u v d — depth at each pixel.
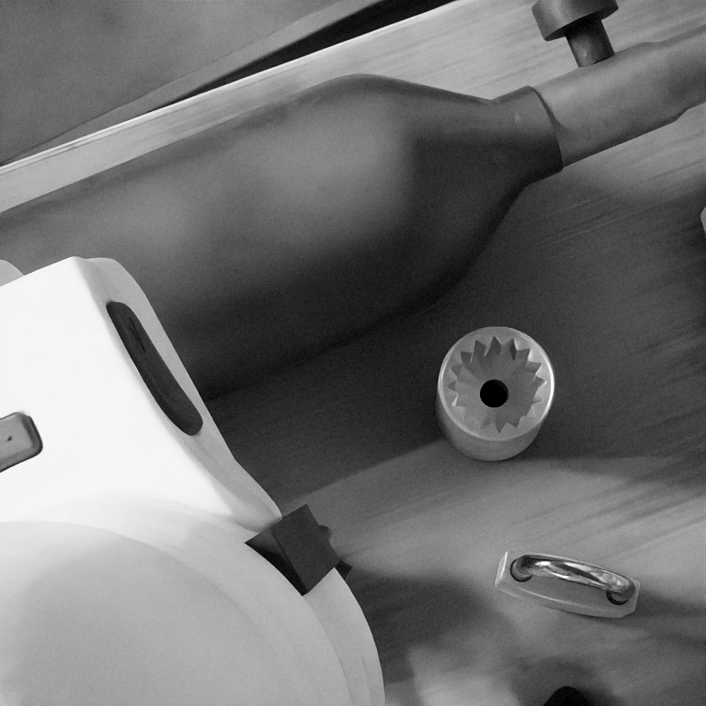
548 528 0.573
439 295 0.544
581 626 0.567
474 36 0.603
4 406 0.349
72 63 1.250
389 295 0.532
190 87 1.200
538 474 0.576
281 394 0.582
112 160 0.598
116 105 1.244
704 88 0.554
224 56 1.204
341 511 0.575
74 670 0.217
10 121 1.243
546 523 0.573
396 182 0.519
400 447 0.578
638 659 0.565
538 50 0.602
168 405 0.347
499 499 0.575
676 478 0.575
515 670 0.565
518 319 0.585
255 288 0.519
